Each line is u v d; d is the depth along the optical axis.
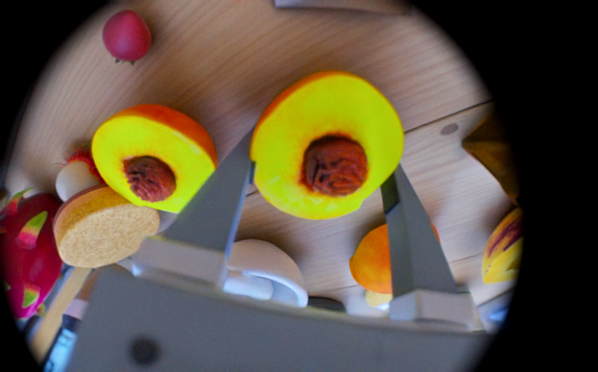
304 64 0.100
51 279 0.164
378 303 0.243
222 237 0.077
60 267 0.177
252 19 0.087
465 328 0.063
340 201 0.116
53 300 0.754
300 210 0.121
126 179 0.123
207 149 0.103
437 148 0.118
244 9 0.084
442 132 0.110
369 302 0.248
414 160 0.126
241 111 0.122
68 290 0.790
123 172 0.118
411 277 0.076
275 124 0.086
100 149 0.105
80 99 0.122
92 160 0.141
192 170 0.111
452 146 0.114
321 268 0.223
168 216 0.196
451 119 0.103
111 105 0.125
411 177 0.135
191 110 0.124
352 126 0.085
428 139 0.115
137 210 0.148
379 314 0.293
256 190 0.165
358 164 0.092
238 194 0.087
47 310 0.721
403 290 0.079
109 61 0.105
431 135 0.113
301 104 0.080
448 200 0.142
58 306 0.734
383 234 0.150
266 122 0.085
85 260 0.150
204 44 0.097
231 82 0.111
